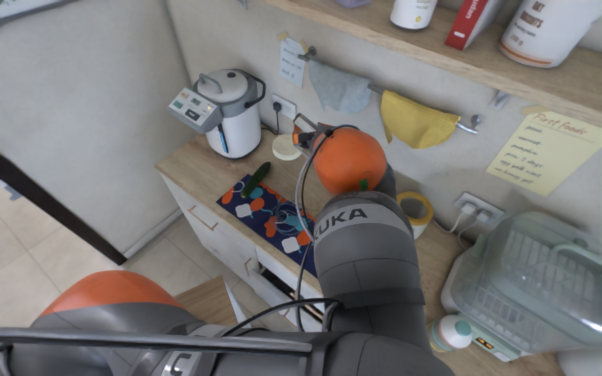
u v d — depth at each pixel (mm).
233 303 985
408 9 486
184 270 1718
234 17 972
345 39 770
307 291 921
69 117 1087
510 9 526
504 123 659
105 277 410
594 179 620
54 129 1067
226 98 919
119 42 1093
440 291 850
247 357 247
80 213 1335
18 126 975
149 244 1811
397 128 775
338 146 461
